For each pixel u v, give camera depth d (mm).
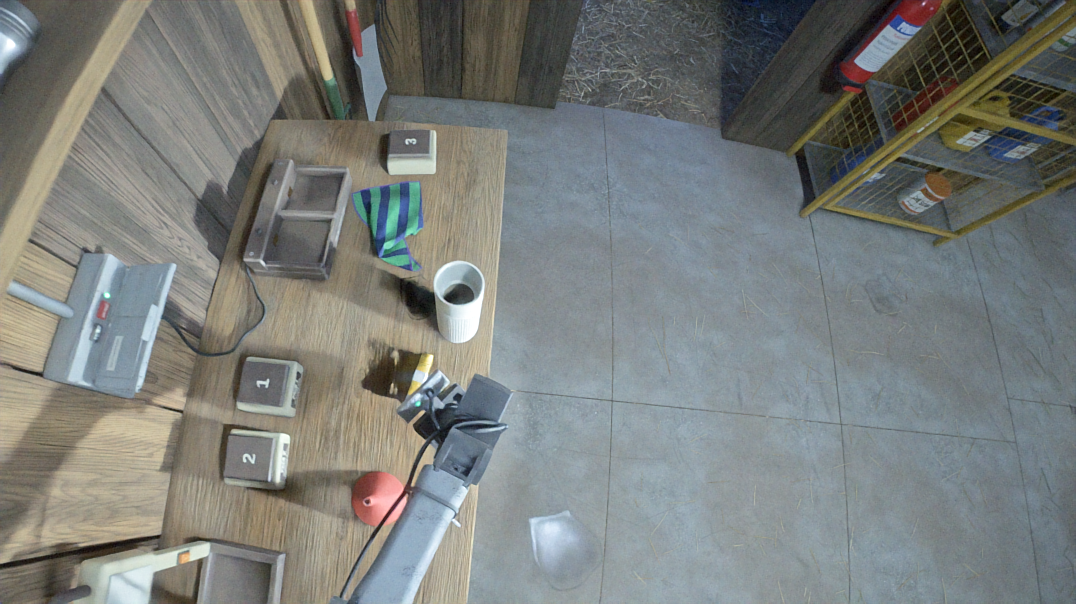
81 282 487
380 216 844
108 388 484
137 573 478
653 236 1863
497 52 1757
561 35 1632
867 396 1690
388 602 369
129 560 469
